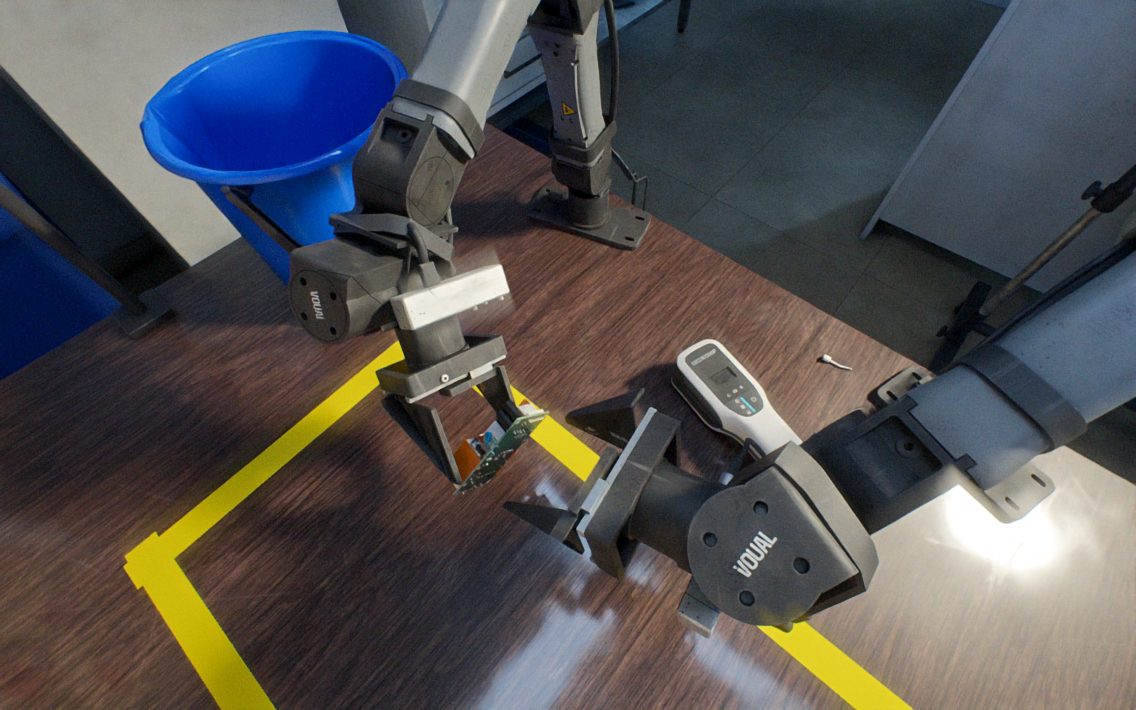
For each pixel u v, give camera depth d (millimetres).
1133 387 236
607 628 501
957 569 524
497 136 928
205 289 745
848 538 239
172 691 480
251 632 505
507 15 385
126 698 477
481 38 376
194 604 519
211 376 665
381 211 403
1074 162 1300
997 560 528
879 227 1853
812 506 238
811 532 227
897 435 284
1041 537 539
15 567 542
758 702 467
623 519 313
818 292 1697
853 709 463
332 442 612
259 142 662
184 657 494
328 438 615
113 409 642
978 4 2726
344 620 509
